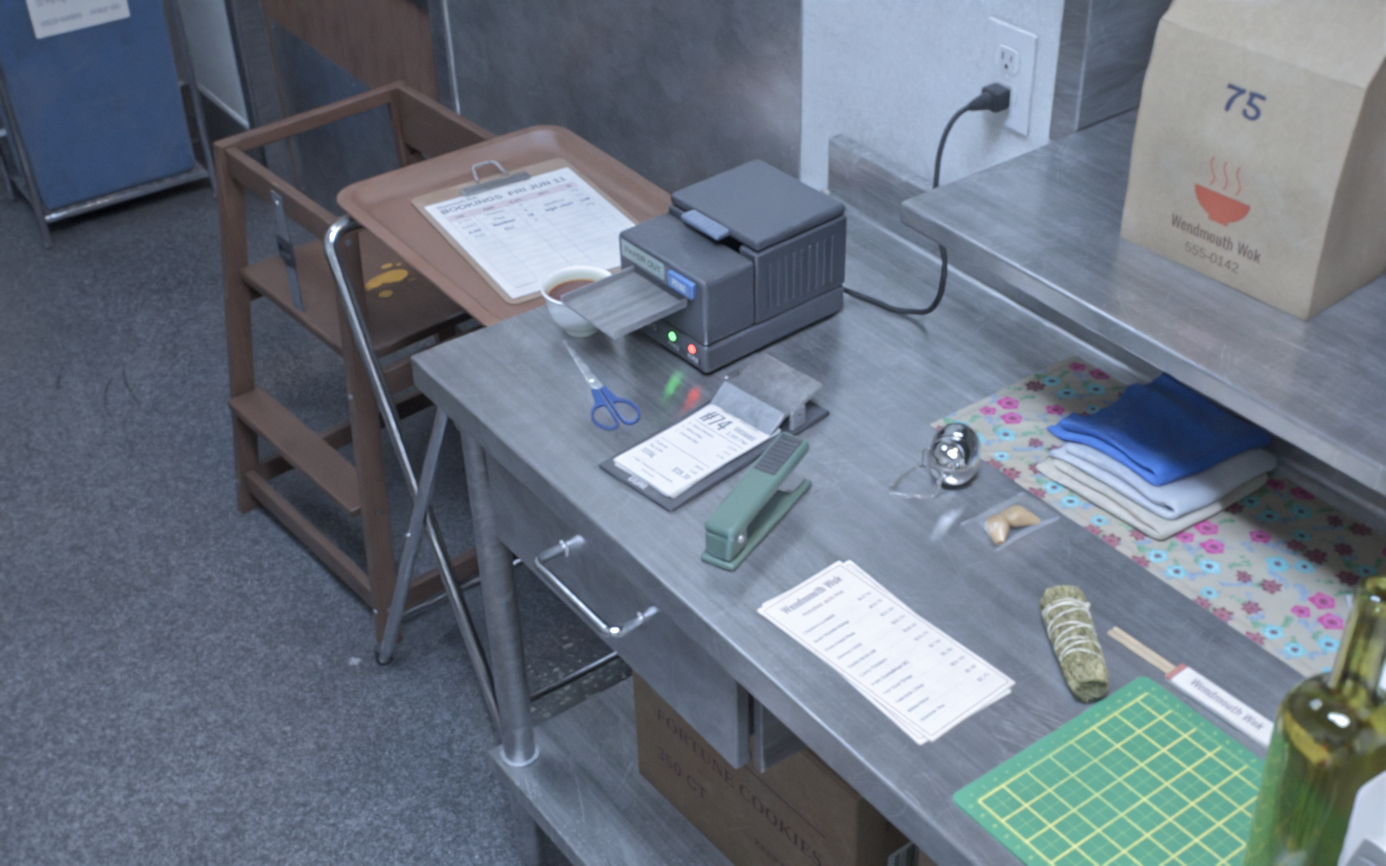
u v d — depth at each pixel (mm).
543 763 2167
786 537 1555
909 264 1951
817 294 1819
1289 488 1598
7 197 3967
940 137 1925
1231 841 1254
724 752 1589
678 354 1790
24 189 3846
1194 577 1498
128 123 3752
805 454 1581
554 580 1675
